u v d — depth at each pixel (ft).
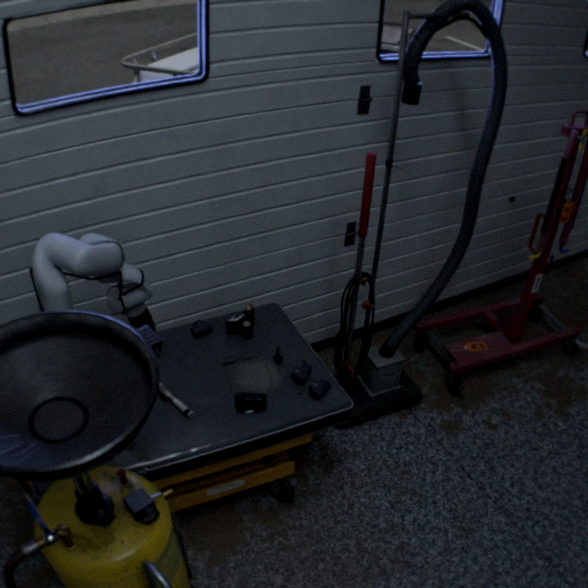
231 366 6.485
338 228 8.073
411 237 8.887
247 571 6.216
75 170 5.818
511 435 7.950
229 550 6.430
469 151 8.421
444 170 8.398
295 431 5.993
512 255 10.507
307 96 6.639
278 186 7.203
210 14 5.514
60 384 3.613
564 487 7.190
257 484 6.586
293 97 6.562
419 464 7.547
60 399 3.545
